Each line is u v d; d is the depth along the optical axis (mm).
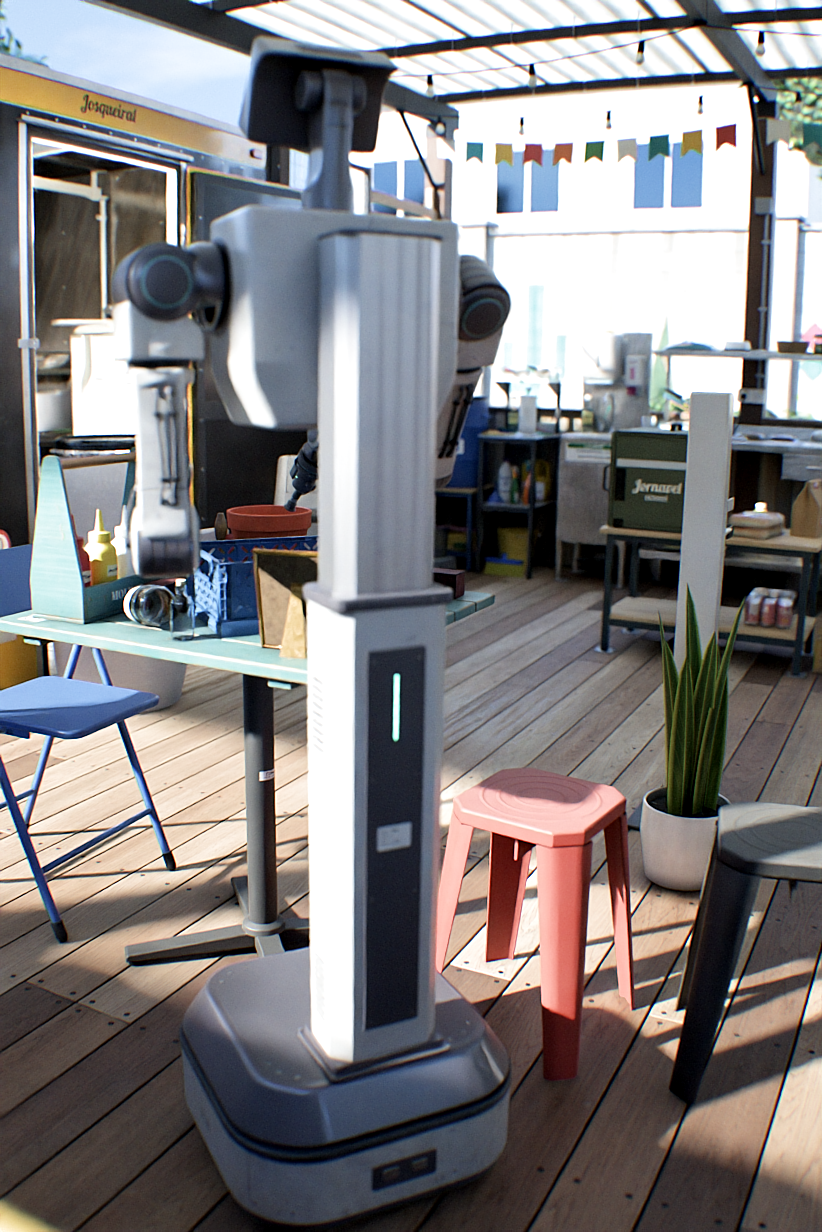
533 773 2022
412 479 1288
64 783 3120
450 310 1379
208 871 2584
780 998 2042
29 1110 1680
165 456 1343
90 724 2210
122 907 2391
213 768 3270
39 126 3742
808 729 3690
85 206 5557
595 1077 1809
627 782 3199
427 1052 1454
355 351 1225
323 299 1253
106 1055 1844
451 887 1879
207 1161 1585
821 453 5359
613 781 3212
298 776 3221
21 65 3607
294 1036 1498
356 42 5467
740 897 1666
